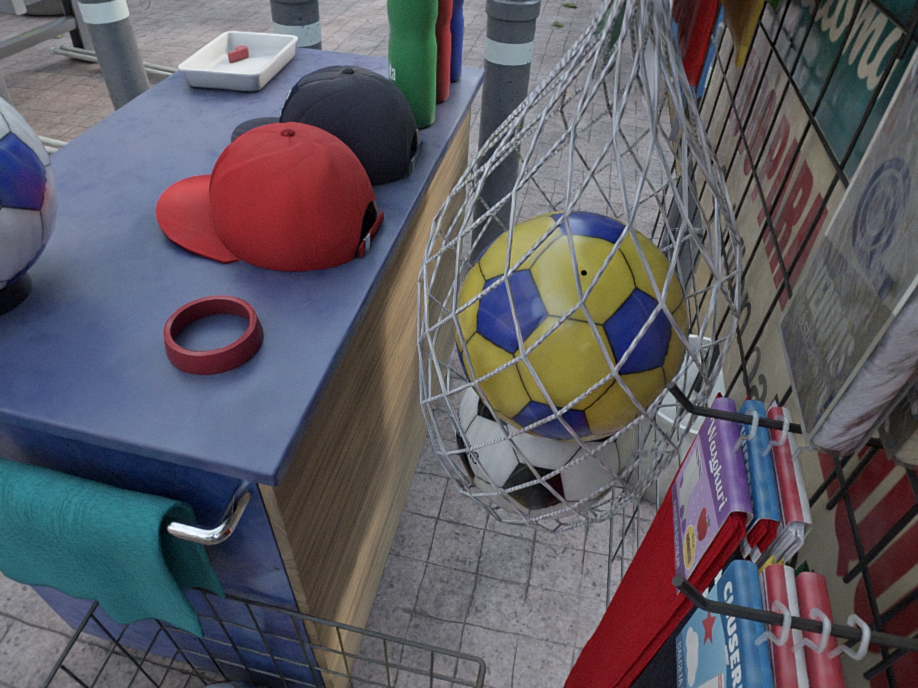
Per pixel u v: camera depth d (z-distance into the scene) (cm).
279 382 56.0
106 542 52.6
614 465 60.2
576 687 62.3
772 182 62.2
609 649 50.7
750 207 68.3
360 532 91.5
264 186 63.2
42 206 55.6
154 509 51.8
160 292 64.4
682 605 35.3
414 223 90.0
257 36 115.1
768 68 69.8
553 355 42.6
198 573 66.0
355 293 65.7
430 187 96.2
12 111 54.2
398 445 108.8
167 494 59.8
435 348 129.9
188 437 51.1
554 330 40.6
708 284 77.0
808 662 24.4
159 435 51.1
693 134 45.2
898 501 32.4
